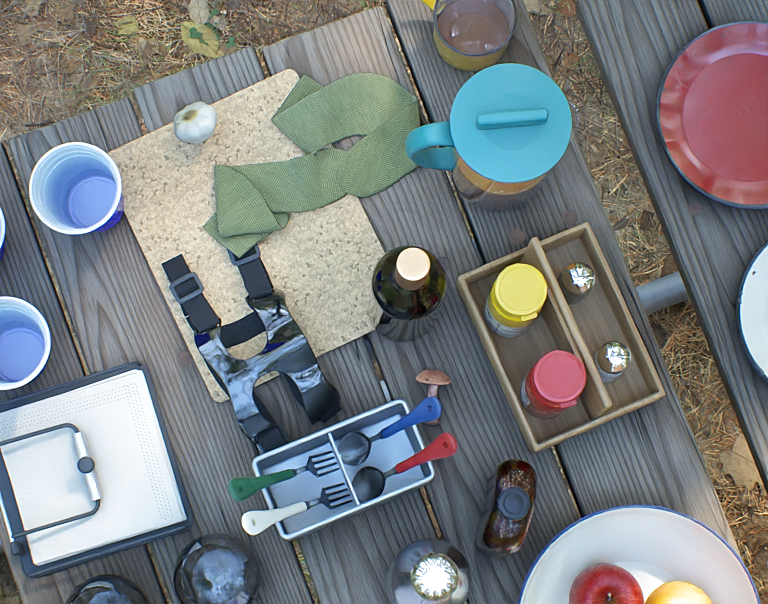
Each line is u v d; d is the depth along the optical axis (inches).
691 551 91.27
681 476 92.61
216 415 92.82
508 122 85.12
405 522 92.26
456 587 79.96
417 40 95.16
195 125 92.80
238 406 90.93
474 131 86.04
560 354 86.12
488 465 92.62
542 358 86.10
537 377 85.98
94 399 91.87
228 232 92.98
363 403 92.94
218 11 125.55
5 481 92.21
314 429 92.77
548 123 86.10
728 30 106.83
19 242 93.79
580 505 92.52
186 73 94.88
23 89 124.78
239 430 92.74
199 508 92.27
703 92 107.07
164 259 93.56
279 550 92.05
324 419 92.35
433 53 95.08
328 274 93.52
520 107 86.15
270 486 92.26
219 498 92.34
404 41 95.17
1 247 91.67
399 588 83.52
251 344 93.08
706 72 107.21
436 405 86.65
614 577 89.30
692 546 91.16
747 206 105.49
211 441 92.67
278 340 90.87
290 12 125.56
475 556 92.08
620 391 92.86
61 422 91.73
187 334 93.12
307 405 91.41
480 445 92.73
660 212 106.76
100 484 91.38
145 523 91.17
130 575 91.86
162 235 93.71
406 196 94.20
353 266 93.58
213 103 94.53
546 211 94.15
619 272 93.81
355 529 92.20
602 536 91.34
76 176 93.16
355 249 93.68
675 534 91.17
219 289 93.40
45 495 91.30
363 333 93.18
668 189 106.76
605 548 91.61
